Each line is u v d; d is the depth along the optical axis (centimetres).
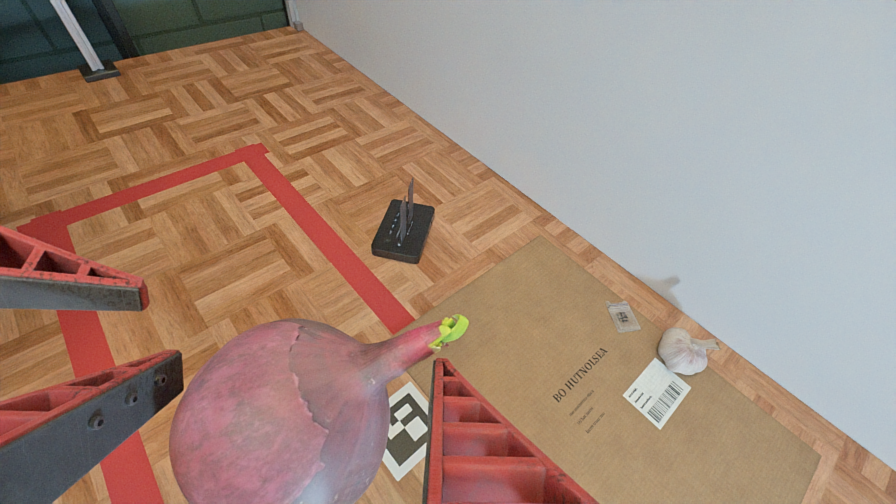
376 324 51.1
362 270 56.4
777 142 39.2
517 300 55.0
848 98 34.0
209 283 52.8
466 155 75.9
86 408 10.0
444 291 55.4
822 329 44.0
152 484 38.0
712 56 39.9
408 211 59.0
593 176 57.4
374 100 85.4
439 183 69.9
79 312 48.5
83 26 116.4
